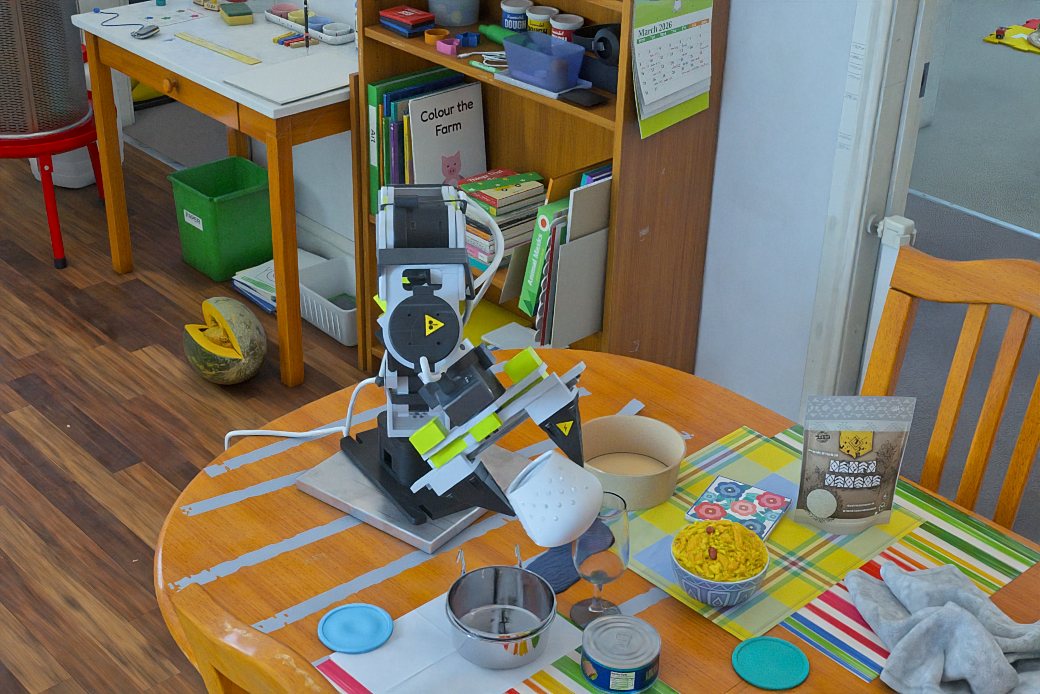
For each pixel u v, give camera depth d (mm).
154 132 4984
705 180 2920
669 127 2775
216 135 4976
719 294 3035
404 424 1804
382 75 3256
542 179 3305
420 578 1703
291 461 1910
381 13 3134
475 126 3345
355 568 1716
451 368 1329
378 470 1848
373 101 3238
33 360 3600
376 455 1878
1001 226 4493
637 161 2746
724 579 1624
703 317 3091
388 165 3287
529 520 1332
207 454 3257
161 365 3597
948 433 1992
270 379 3553
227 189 4142
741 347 3037
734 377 3080
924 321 3922
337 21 3720
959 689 1558
